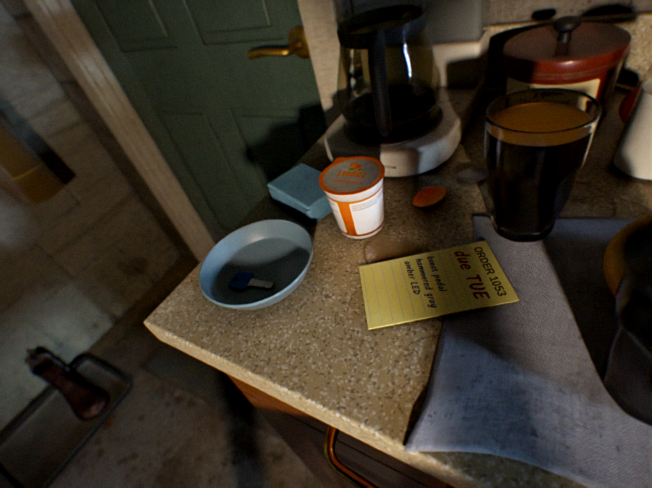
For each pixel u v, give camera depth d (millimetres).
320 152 560
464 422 246
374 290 342
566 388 249
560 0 515
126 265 1655
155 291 1761
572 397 244
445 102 507
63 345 1493
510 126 300
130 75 1176
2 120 1091
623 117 430
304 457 684
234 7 835
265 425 1180
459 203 411
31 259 1337
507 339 284
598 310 286
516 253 342
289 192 446
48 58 1225
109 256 1580
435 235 382
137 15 990
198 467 1133
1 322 1295
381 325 312
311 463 695
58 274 1423
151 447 1210
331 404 276
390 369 286
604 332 272
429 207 416
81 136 1400
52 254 1396
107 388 1409
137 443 1229
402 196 441
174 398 1324
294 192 444
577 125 281
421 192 426
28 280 1341
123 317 1677
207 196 1477
